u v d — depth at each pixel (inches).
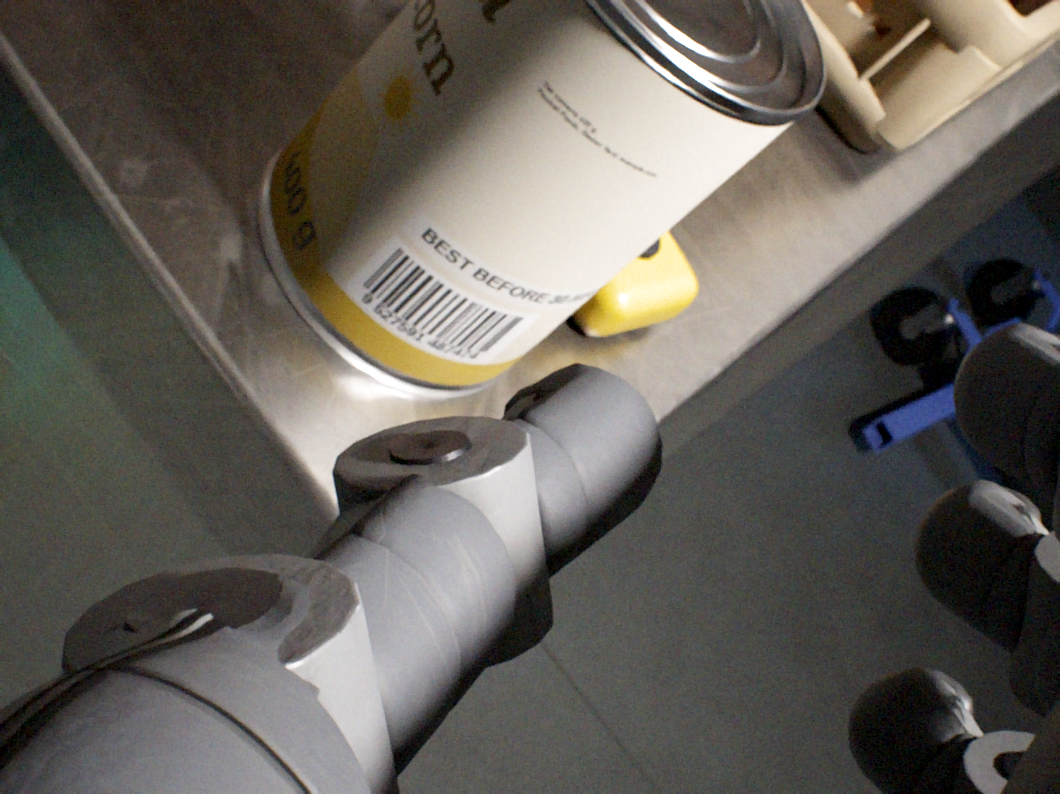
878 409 91.70
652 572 71.04
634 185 12.08
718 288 18.21
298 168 13.52
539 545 5.57
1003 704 84.10
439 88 12.12
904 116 21.67
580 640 65.80
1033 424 5.69
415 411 13.94
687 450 77.54
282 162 13.92
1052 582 5.97
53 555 16.44
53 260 13.47
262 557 4.61
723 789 66.42
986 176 34.62
